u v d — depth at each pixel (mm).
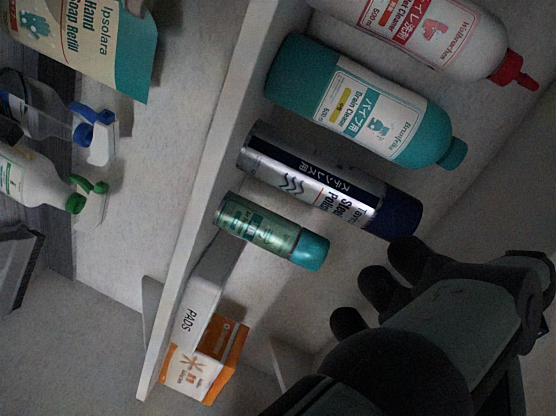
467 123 411
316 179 360
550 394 650
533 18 330
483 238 371
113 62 390
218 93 468
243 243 503
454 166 321
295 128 469
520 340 51
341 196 362
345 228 540
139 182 590
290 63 290
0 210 550
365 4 268
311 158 362
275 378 828
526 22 334
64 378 633
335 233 550
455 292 55
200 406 706
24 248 605
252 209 406
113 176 597
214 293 429
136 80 405
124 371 697
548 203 295
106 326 756
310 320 682
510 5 330
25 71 470
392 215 363
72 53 390
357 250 558
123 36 368
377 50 392
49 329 693
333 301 636
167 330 485
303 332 708
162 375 639
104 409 623
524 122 386
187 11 416
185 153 534
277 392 801
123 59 387
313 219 545
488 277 59
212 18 415
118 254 714
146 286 706
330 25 389
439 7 256
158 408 669
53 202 498
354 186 361
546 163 319
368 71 302
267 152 358
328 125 322
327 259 584
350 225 535
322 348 711
